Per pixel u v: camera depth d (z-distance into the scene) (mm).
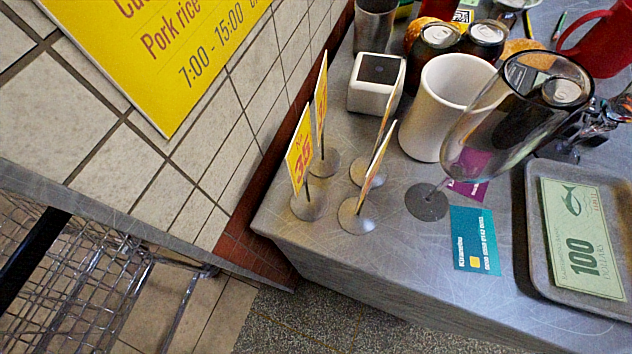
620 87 419
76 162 142
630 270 298
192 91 201
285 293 1122
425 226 338
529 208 322
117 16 135
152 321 1105
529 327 281
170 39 168
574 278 295
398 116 421
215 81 229
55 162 133
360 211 328
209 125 240
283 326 1066
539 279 301
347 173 380
